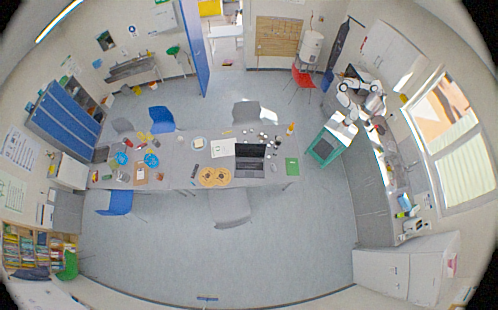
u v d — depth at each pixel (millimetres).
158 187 1623
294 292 1672
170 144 1845
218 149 1801
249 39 2695
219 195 1860
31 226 869
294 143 1824
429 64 751
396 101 1501
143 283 1685
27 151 1028
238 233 2080
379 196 1508
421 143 1203
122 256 1843
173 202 2263
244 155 1707
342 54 2497
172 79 3453
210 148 1812
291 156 1756
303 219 2132
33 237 797
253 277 1806
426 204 1037
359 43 1901
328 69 3061
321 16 2031
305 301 1542
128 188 1611
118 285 1598
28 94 891
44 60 1033
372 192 1650
